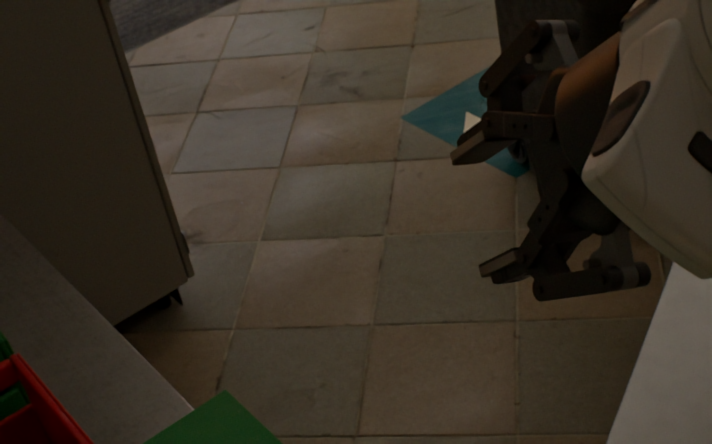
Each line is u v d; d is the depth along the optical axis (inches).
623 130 14.96
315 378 93.07
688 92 15.08
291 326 98.89
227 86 136.84
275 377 93.92
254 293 103.45
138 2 161.23
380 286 101.38
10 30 80.73
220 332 99.73
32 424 48.71
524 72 21.17
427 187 112.81
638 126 14.86
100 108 88.30
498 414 86.64
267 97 133.03
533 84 21.80
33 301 65.53
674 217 14.90
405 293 100.04
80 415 57.10
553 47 20.22
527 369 90.04
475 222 106.86
